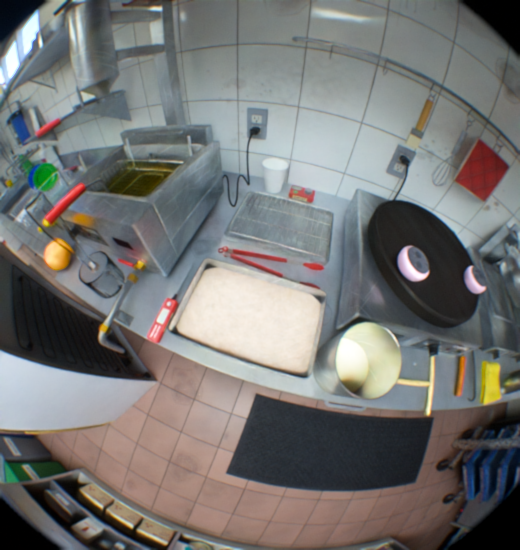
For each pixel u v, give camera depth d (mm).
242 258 497
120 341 1188
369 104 385
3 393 180
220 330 404
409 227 408
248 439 921
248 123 558
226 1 193
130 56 222
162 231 398
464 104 214
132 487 622
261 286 464
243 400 1061
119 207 335
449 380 329
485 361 319
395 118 382
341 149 544
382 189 600
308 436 926
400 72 259
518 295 253
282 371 361
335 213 638
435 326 299
